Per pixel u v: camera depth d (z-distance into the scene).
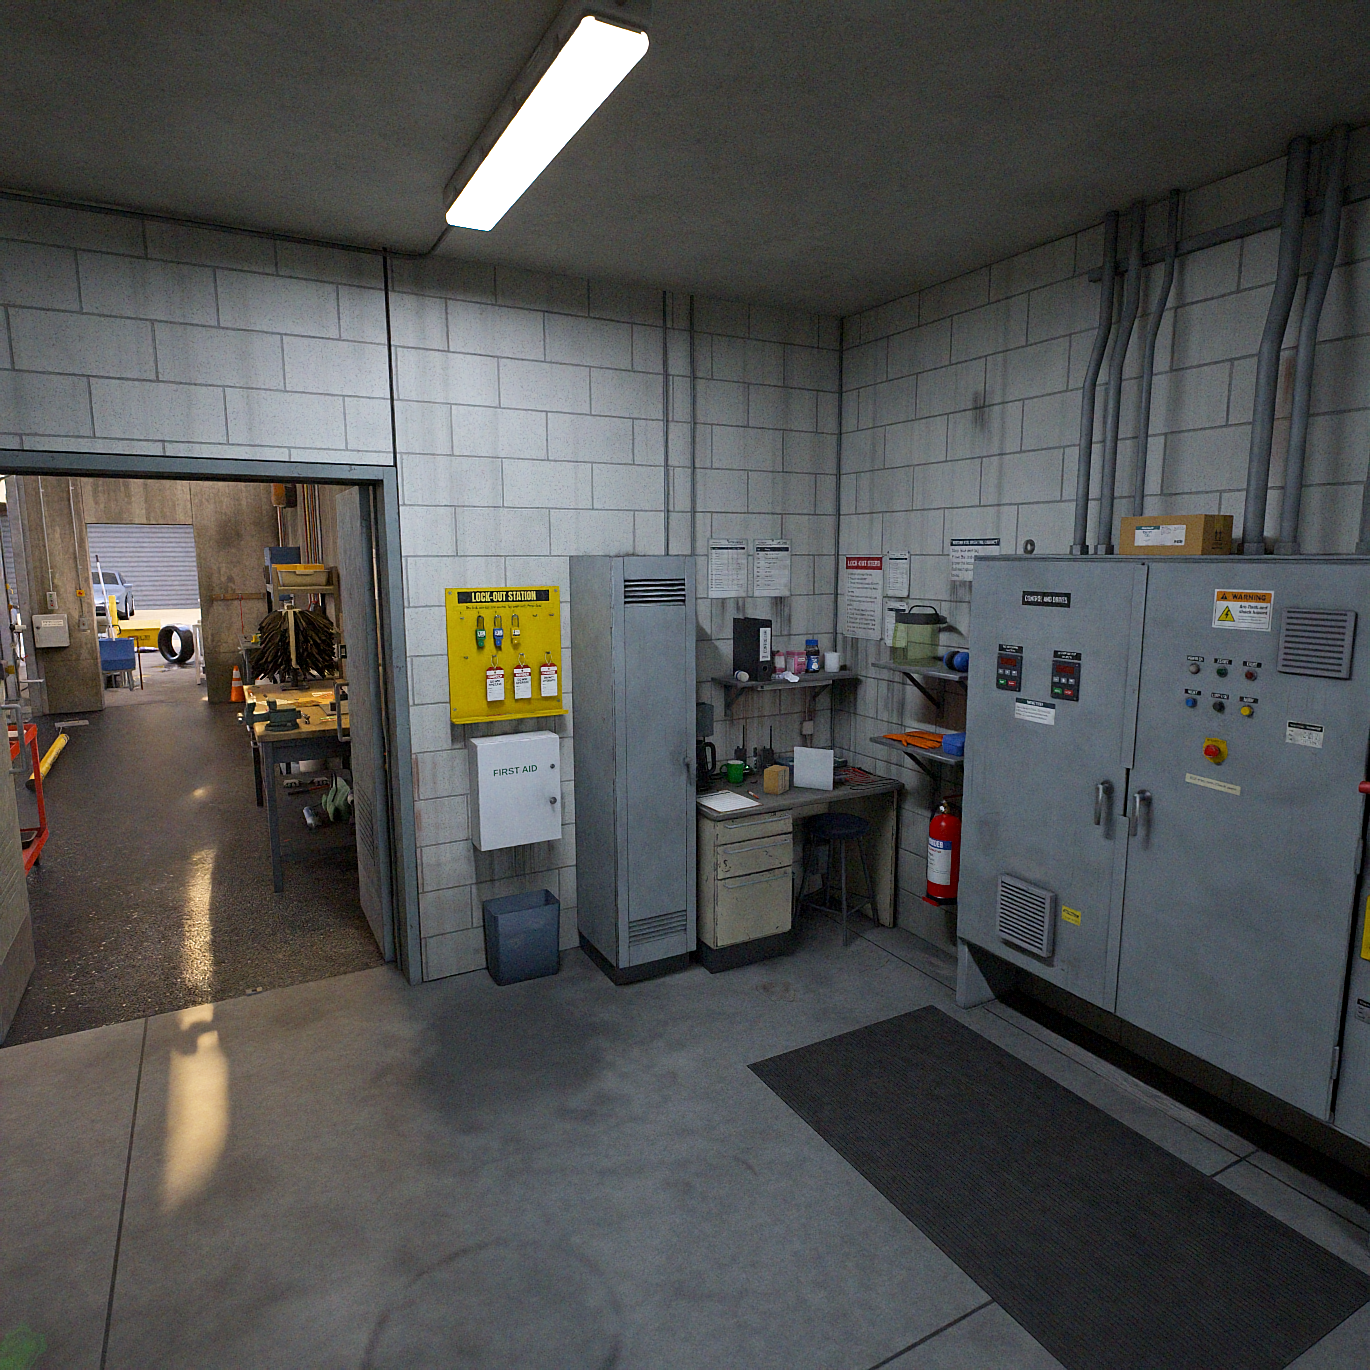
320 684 6.399
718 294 3.977
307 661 6.027
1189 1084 3.063
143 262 3.001
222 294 3.123
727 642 4.317
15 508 9.771
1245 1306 2.157
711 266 3.589
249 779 7.250
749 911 3.858
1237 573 2.454
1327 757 2.288
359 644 3.960
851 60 2.089
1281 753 2.387
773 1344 2.062
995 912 3.327
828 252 3.425
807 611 4.524
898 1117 2.883
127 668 11.909
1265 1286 2.216
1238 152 2.577
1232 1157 2.694
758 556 4.333
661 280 3.771
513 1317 2.137
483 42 2.012
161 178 2.734
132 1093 3.029
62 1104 2.970
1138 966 2.814
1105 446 3.018
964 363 3.721
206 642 10.926
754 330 4.165
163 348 3.060
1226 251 2.755
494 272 3.560
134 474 3.202
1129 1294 2.192
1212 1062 2.622
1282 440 2.653
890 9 1.894
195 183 2.772
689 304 3.988
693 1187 2.573
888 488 4.188
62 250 2.893
